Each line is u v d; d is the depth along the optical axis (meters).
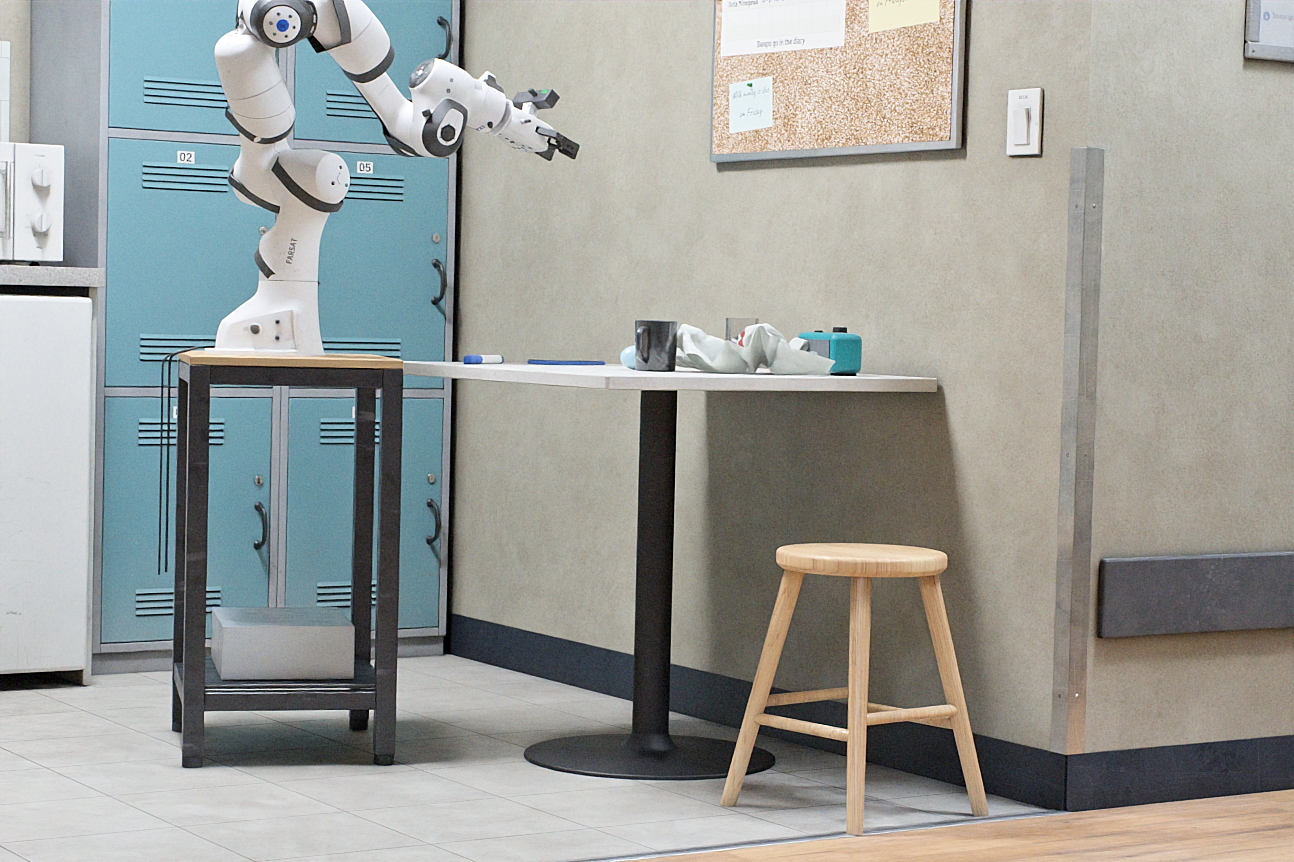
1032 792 4.698
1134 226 4.646
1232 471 4.807
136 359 5.994
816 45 5.193
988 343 4.798
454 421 6.484
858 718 4.399
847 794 4.386
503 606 6.286
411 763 4.948
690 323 5.611
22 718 5.361
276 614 5.111
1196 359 4.743
